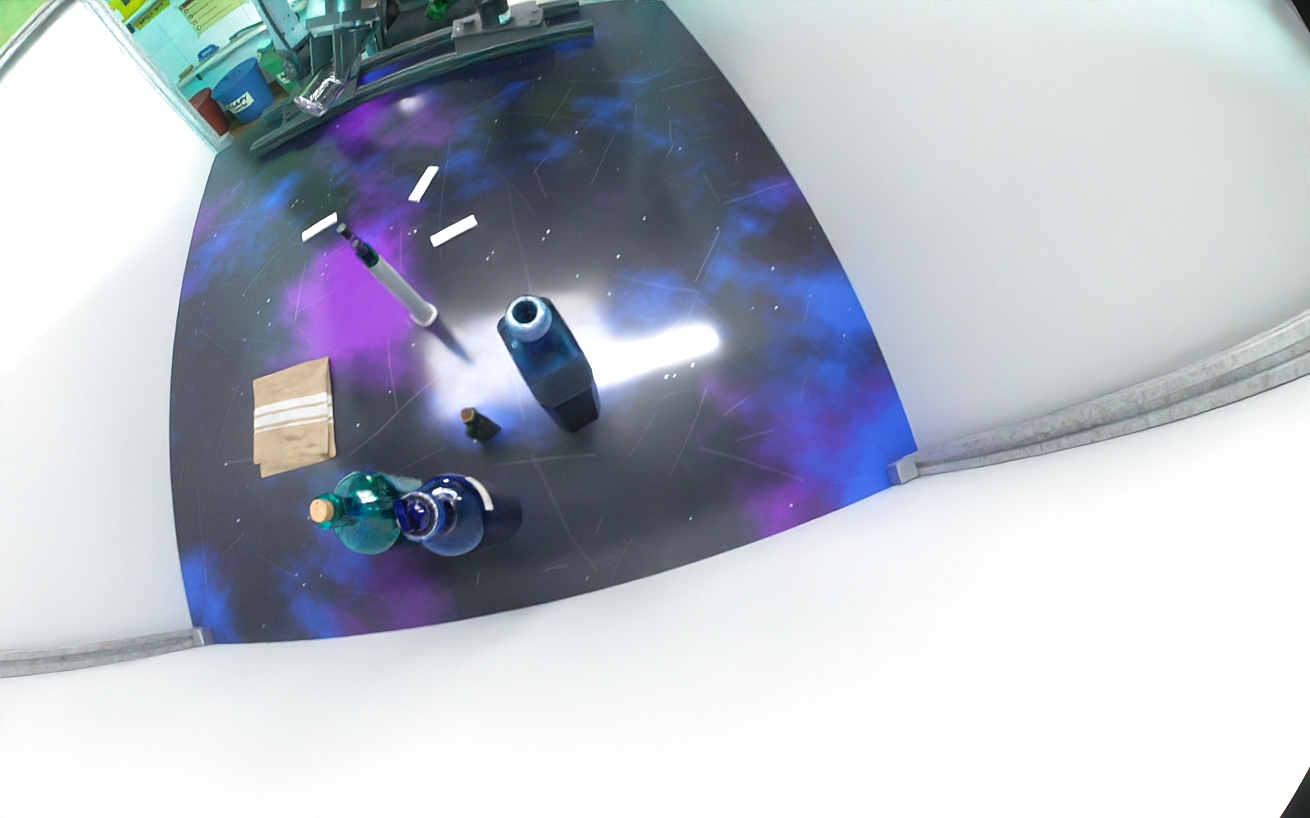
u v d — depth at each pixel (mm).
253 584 474
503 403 533
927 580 175
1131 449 156
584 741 136
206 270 607
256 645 434
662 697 161
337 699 214
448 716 180
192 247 626
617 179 611
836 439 515
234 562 481
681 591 359
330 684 249
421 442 523
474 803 99
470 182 617
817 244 581
